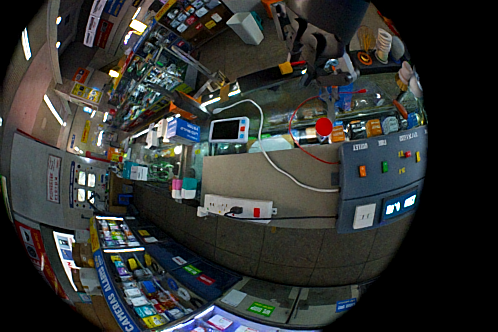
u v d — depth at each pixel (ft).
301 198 0.852
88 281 1.267
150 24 7.062
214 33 8.072
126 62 10.691
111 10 16.145
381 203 0.274
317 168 0.826
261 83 0.575
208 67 7.758
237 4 4.969
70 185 7.624
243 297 1.948
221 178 1.420
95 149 28.293
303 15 0.178
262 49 5.278
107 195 9.670
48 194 5.209
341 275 1.118
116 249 3.531
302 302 1.055
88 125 26.919
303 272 2.106
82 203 8.238
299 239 2.726
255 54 5.504
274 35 4.928
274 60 4.743
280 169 1.028
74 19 11.849
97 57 27.753
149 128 3.267
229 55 6.738
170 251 4.671
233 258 3.841
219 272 3.481
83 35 19.575
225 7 5.818
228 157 1.428
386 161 0.312
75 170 8.382
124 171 3.174
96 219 5.325
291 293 1.615
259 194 1.104
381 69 0.372
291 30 0.328
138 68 6.616
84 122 26.074
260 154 1.198
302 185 0.858
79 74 23.523
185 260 4.122
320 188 0.768
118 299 1.077
